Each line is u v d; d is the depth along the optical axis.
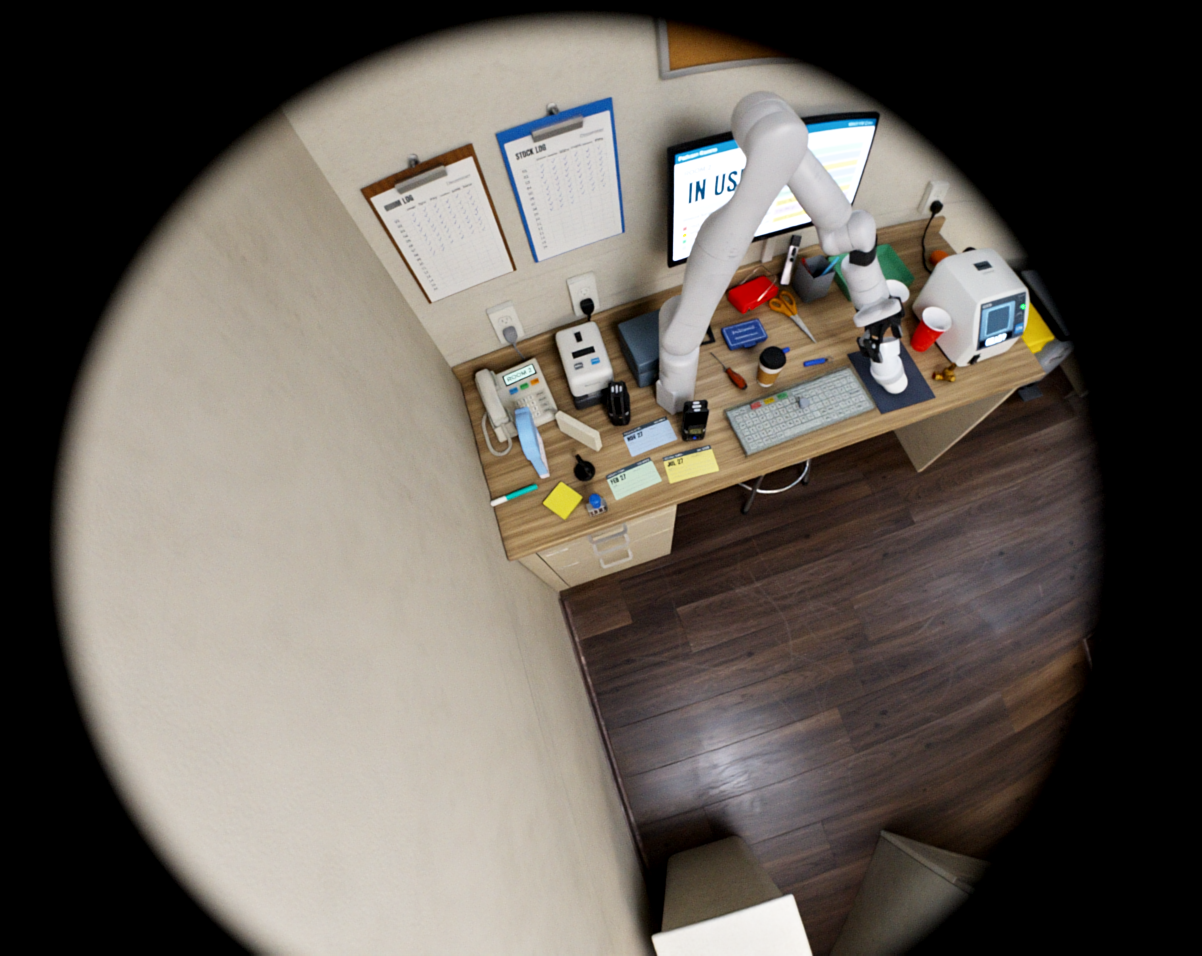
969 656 1.601
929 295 1.110
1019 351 1.127
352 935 0.288
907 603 1.695
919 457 1.783
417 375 0.957
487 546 1.048
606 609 1.872
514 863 0.597
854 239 0.756
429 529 0.735
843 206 0.690
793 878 1.495
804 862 1.505
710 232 0.710
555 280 1.147
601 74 0.718
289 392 0.462
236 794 0.252
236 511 0.338
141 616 0.232
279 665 0.331
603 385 1.200
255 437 0.387
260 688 0.304
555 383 1.316
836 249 0.791
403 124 0.709
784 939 0.961
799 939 0.955
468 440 1.227
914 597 1.696
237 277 0.417
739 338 1.246
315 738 0.340
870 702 1.621
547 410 1.265
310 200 0.653
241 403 0.379
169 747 0.221
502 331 1.222
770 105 0.527
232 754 0.261
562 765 1.026
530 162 0.835
